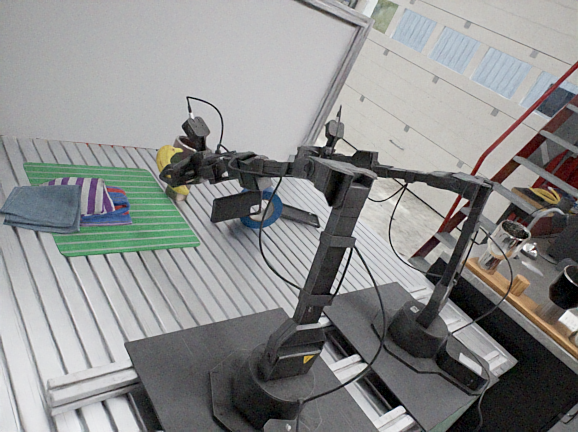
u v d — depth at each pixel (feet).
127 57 4.253
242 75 5.145
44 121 4.170
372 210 13.713
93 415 2.275
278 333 2.306
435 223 15.139
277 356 2.298
